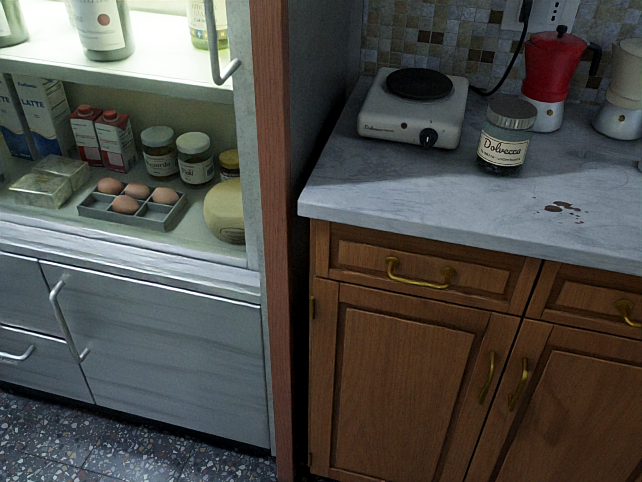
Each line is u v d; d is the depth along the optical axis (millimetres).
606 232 794
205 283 1063
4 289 1240
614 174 904
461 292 893
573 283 824
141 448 1514
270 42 716
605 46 1020
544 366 950
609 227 802
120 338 1244
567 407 992
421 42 1099
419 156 934
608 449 1034
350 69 1169
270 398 1241
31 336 1334
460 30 1066
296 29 773
